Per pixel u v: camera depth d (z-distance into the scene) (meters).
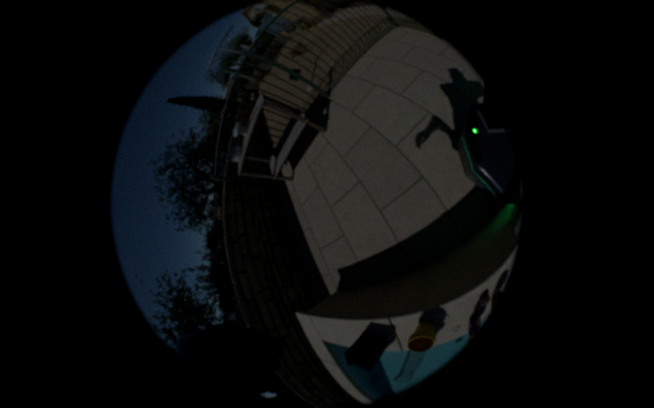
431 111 0.499
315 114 1.438
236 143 2.454
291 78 2.156
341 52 1.017
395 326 0.277
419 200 0.647
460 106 0.304
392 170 0.788
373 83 0.802
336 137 1.181
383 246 0.828
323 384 0.451
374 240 0.887
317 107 1.410
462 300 0.125
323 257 1.303
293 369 0.581
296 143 1.755
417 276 0.514
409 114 0.633
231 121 5.534
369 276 0.887
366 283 0.900
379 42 0.571
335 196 1.197
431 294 0.290
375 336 0.309
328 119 1.260
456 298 0.148
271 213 1.923
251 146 2.623
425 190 0.615
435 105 0.460
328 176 1.267
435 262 0.494
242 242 1.367
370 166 0.921
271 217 1.871
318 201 1.373
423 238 0.612
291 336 0.922
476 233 0.316
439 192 0.543
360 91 0.921
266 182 2.139
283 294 1.253
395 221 0.771
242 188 1.836
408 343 0.159
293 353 0.759
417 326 0.204
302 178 1.608
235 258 1.193
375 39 0.585
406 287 0.488
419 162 0.635
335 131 1.188
